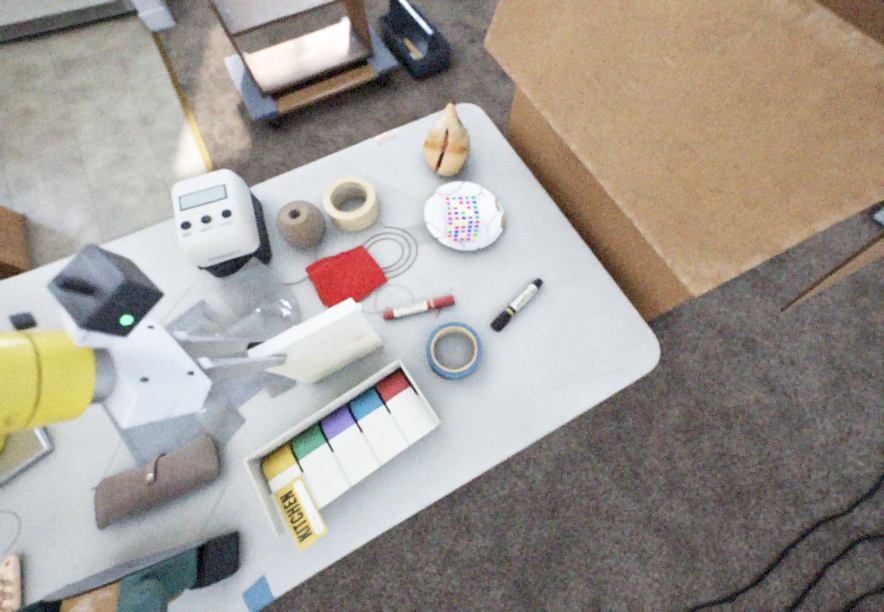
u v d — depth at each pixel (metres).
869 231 1.612
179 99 1.894
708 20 0.411
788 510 1.227
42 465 0.606
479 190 0.768
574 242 0.751
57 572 0.556
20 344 0.264
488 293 0.711
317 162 0.826
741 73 0.401
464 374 0.619
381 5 2.171
